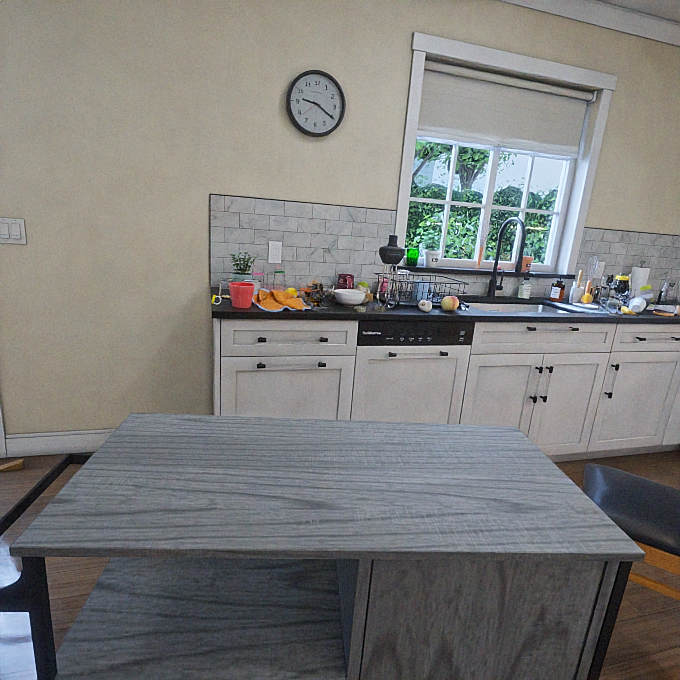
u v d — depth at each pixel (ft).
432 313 6.813
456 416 7.445
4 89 6.221
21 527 5.920
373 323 6.563
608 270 10.000
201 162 7.154
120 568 2.689
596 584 2.104
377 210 8.148
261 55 6.987
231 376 6.175
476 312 7.193
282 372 6.394
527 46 8.136
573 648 2.200
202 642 2.266
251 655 2.218
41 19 6.131
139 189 7.012
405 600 2.045
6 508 6.260
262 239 7.716
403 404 7.115
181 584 2.608
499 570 2.040
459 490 2.419
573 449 8.417
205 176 7.225
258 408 6.440
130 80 6.599
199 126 7.010
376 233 8.260
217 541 1.905
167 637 2.278
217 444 2.706
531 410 7.866
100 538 1.871
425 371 7.064
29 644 4.372
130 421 2.912
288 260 7.939
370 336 6.606
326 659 2.227
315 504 2.205
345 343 6.540
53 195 6.715
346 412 6.837
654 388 8.621
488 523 2.162
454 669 2.178
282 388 6.461
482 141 8.585
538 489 2.488
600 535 2.137
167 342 7.759
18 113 6.336
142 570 2.687
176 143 6.985
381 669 2.144
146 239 7.231
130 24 6.421
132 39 6.474
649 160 9.547
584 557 2.017
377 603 2.038
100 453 2.510
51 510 2.017
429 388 7.172
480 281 9.154
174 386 7.998
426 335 6.868
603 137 9.084
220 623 2.378
